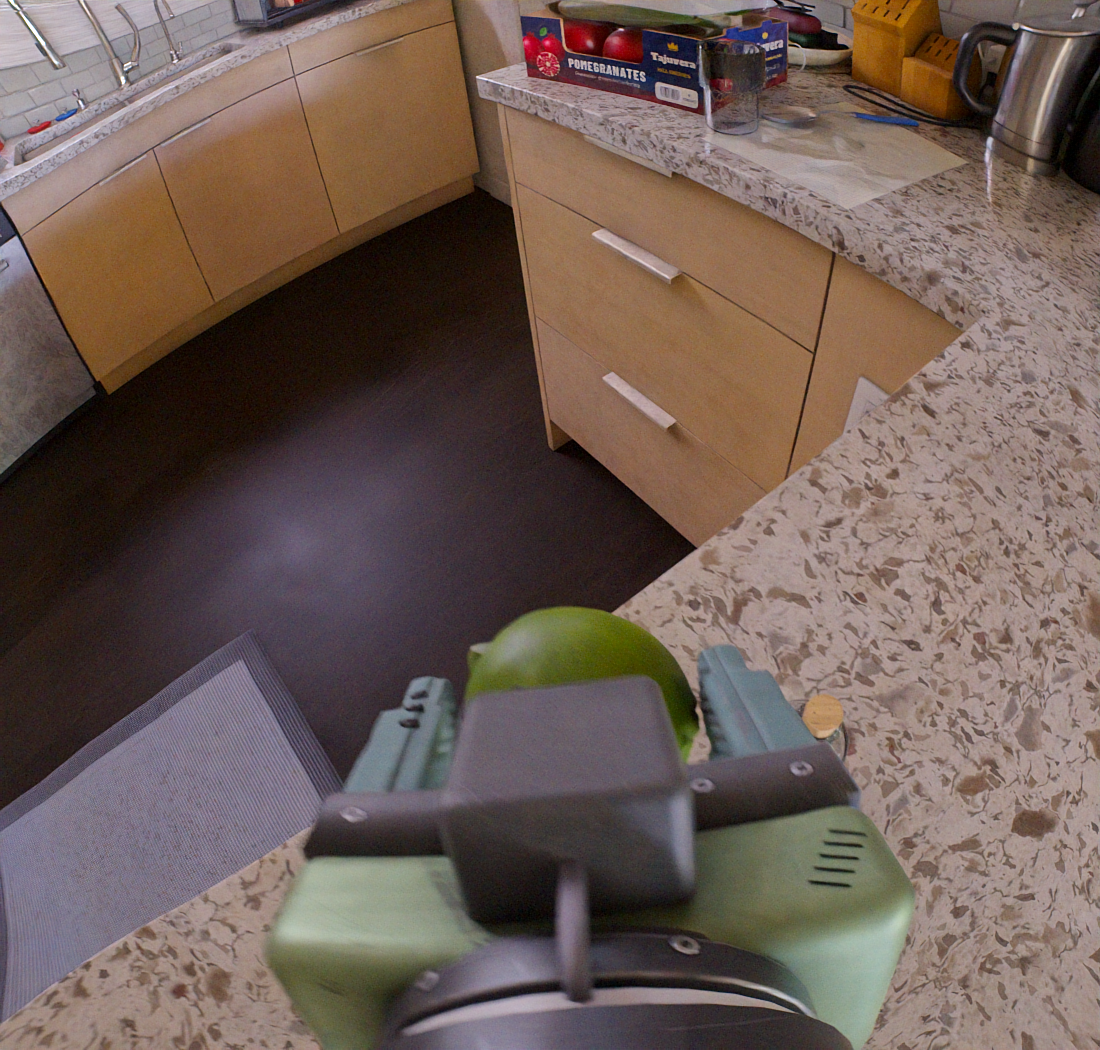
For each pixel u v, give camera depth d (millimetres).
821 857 90
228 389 1937
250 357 2014
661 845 83
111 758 1275
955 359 498
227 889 313
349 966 80
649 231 919
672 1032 55
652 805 82
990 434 451
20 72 1489
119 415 1941
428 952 81
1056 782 303
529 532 1549
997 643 360
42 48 1373
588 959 66
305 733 1305
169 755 1282
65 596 1548
